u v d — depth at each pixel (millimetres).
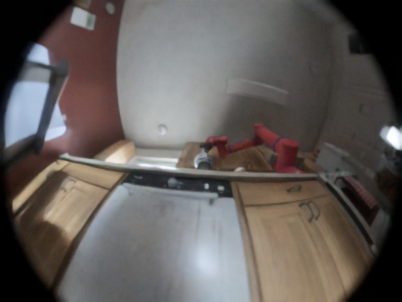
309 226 268
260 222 332
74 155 907
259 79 1437
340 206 292
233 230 320
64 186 312
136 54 1242
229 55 1281
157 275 180
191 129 1995
